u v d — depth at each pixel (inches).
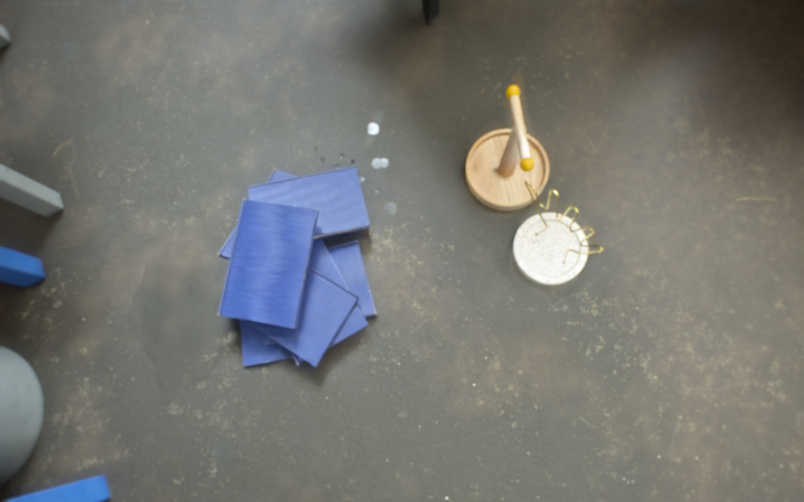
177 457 34.31
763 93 37.02
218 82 40.07
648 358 33.70
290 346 33.67
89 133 39.86
